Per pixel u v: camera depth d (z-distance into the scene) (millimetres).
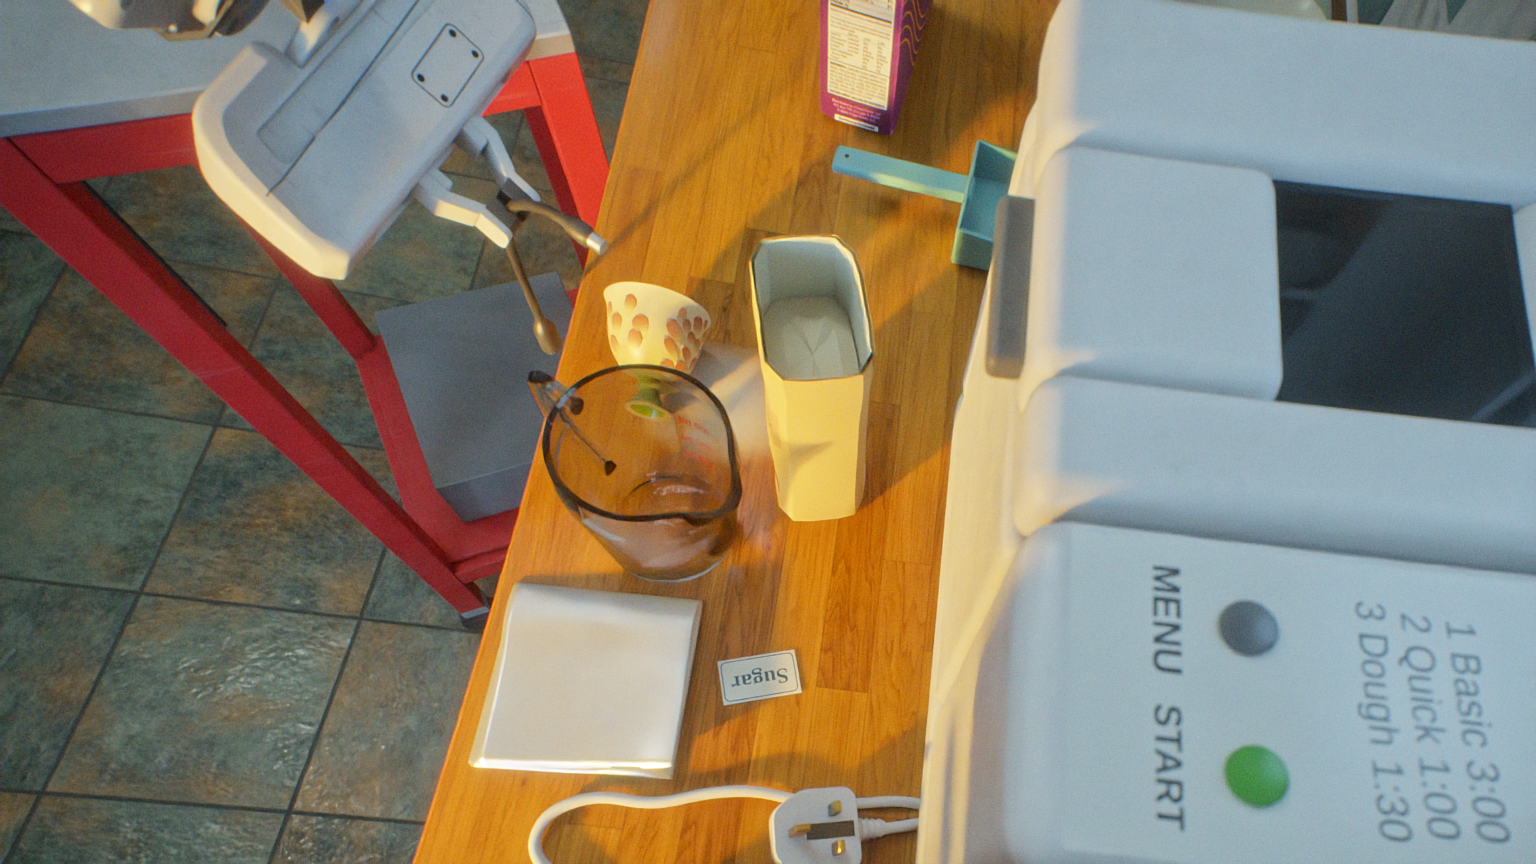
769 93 703
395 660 1438
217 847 1321
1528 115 340
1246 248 308
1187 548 264
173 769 1353
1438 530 277
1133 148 325
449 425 1233
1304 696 250
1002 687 267
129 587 1443
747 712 527
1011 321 308
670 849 495
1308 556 270
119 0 388
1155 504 273
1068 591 256
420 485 1308
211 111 422
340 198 457
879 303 644
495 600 538
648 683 515
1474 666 258
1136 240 305
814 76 714
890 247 662
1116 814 233
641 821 499
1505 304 328
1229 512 274
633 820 499
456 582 1293
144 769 1350
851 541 574
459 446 1223
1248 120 329
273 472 1533
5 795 1324
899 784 520
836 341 490
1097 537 262
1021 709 248
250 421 898
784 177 676
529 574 545
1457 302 426
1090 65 331
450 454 1218
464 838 488
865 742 527
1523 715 254
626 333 550
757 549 566
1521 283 323
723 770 513
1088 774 236
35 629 1408
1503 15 590
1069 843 229
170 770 1352
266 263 1675
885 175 645
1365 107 335
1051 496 273
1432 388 384
